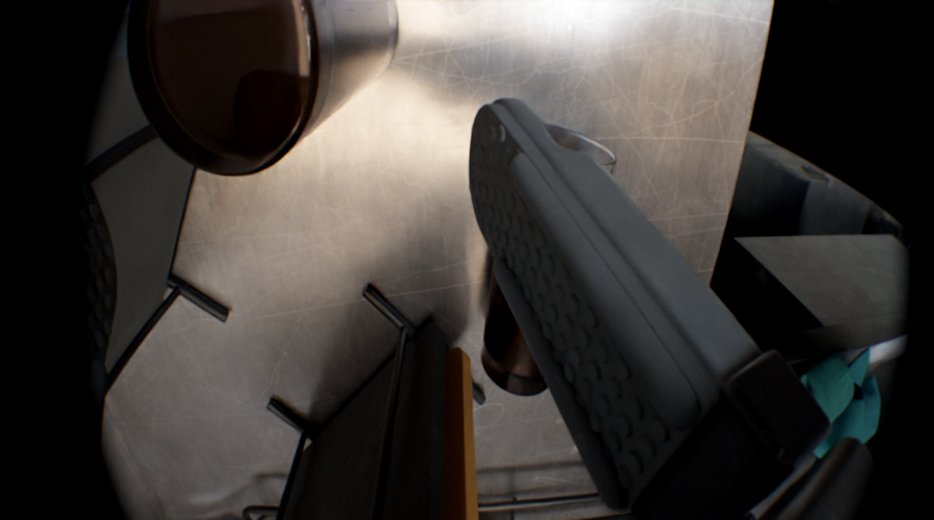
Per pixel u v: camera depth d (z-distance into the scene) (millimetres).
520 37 221
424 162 247
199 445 338
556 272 67
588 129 248
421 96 230
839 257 574
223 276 267
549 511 425
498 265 86
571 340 66
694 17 223
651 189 270
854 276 528
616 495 57
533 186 66
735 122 254
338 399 325
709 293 53
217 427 329
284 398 320
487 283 290
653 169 264
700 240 292
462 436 231
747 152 1123
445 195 258
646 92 241
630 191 269
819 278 523
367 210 257
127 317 206
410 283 284
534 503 381
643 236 59
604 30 223
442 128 239
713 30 227
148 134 140
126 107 130
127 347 206
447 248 275
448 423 249
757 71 240
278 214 252
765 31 229
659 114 248
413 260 276
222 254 259
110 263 67
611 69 233
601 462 60
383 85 225
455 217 265
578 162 70
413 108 233
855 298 483
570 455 386
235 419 326
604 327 56
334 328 294
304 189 247
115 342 199
